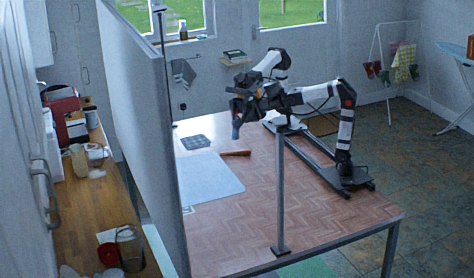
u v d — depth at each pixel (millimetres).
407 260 2966
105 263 1790
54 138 2300
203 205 2145
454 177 3805
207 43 4346
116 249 1849
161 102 1377
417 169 3979
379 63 4892
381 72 4643
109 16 2035
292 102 2115
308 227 1950
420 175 3888
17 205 590
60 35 3231
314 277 2607
